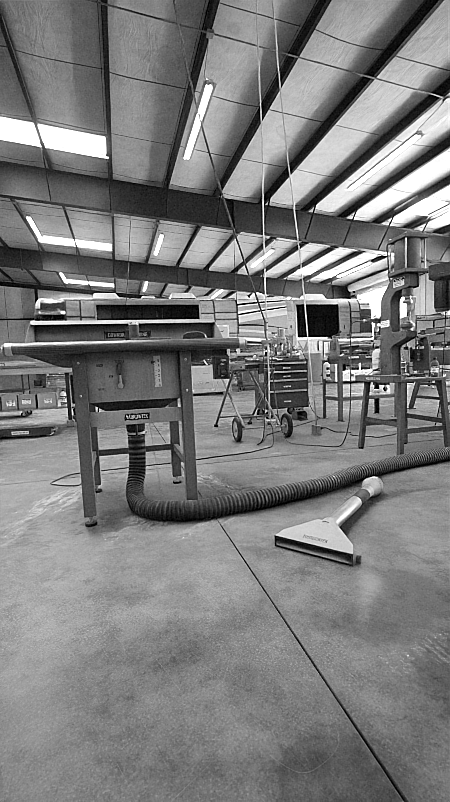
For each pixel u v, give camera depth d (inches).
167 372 81.63
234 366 174.67
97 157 378.80
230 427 199.81
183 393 80.94
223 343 78.47
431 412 223.36
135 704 36.23
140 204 418.51
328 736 32.32
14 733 33.81
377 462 104.13
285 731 32.93
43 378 545.52
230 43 241.73
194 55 253.86
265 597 52.07
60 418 273.59
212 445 155.49
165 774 29.85
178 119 318.07
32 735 33.55
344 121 309.32
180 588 55.07
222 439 167.50
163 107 303.41
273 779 29.15
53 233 594.61
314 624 46.26
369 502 85.40
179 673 39.69
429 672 38.46
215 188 432.17
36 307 539.26
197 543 69.00
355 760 30.28
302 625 46.18
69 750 32.08
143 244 629.33
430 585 53.20
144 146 356.77
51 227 570.89
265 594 52.75
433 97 275.48
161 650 43.06
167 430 198.84
